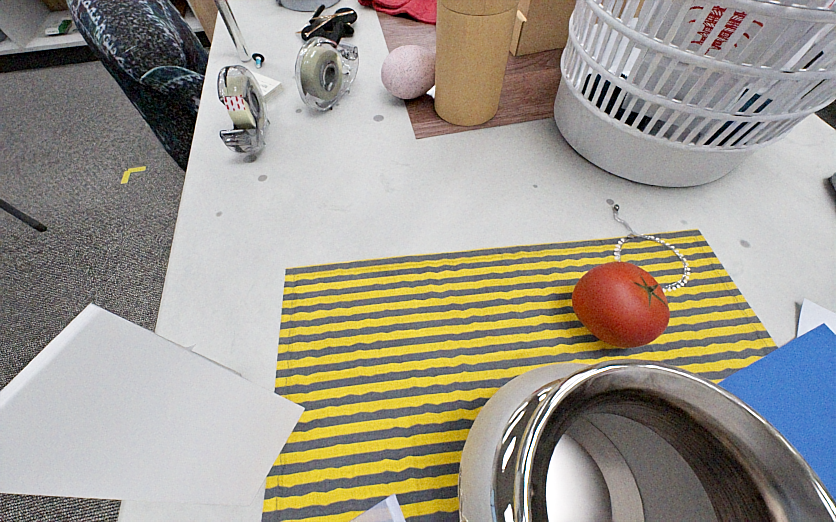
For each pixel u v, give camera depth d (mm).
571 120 375
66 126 1576
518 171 377
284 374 265
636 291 235
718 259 314
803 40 216
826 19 203
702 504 177
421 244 328
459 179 371
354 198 359
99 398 139
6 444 118
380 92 456
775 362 263
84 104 1661
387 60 404
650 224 337
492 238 330
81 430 136
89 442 139
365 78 473
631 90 291
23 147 1504
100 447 142
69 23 1808
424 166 383
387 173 378
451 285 303
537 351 271
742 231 331
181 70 815
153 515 221
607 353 270
